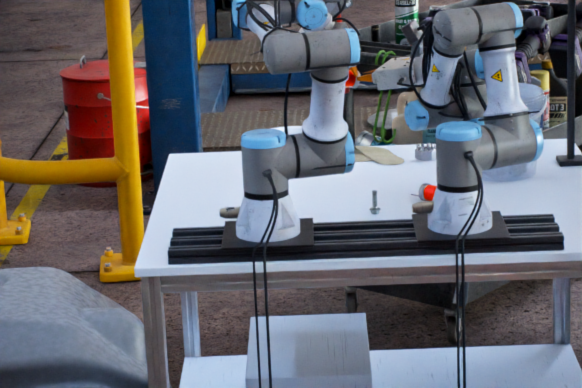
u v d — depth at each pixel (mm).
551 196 3573
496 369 4006
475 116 3379
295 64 3080
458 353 3203
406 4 4628
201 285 3238
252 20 3226
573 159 3813
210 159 3999
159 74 6103
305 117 6888
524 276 3227
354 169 3855
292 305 5177
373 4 10525
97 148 6555
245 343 4877
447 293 4708
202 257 3227
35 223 6157
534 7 5118
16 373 4005
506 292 5210
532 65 7991
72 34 9942
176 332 4990
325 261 3212
